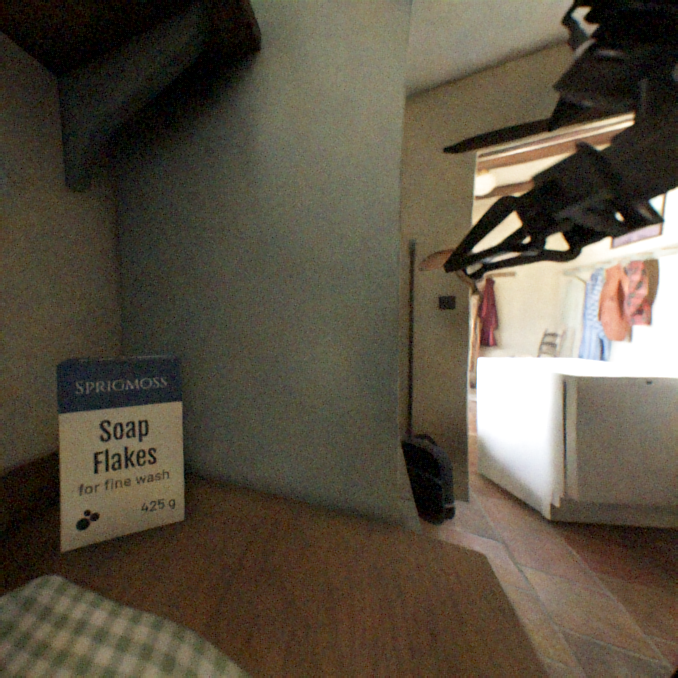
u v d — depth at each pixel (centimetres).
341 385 36.5
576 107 32.7
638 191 22.3
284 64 37.6
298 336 38.5
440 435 179.9
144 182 47.8
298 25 36.7
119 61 38.1
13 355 37.7
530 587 126.5
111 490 32.7
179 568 29.0
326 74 35.6
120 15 34.7
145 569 29.0
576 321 359.6
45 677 21.2
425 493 157.7
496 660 22.3
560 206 21.0
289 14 37.1
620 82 22.6
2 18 35.7
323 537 32.6
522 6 134.5
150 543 32.1
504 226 424.7
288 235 38.4
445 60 156.3
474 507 172.9
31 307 39.6
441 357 177.6
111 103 39.1
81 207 46.2
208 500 39.3
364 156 34.2
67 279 44.2
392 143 33.0
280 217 38.7
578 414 149.2
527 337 420.3
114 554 30.9
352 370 35.9
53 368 42.4
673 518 163.2
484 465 201.4
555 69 154.5
